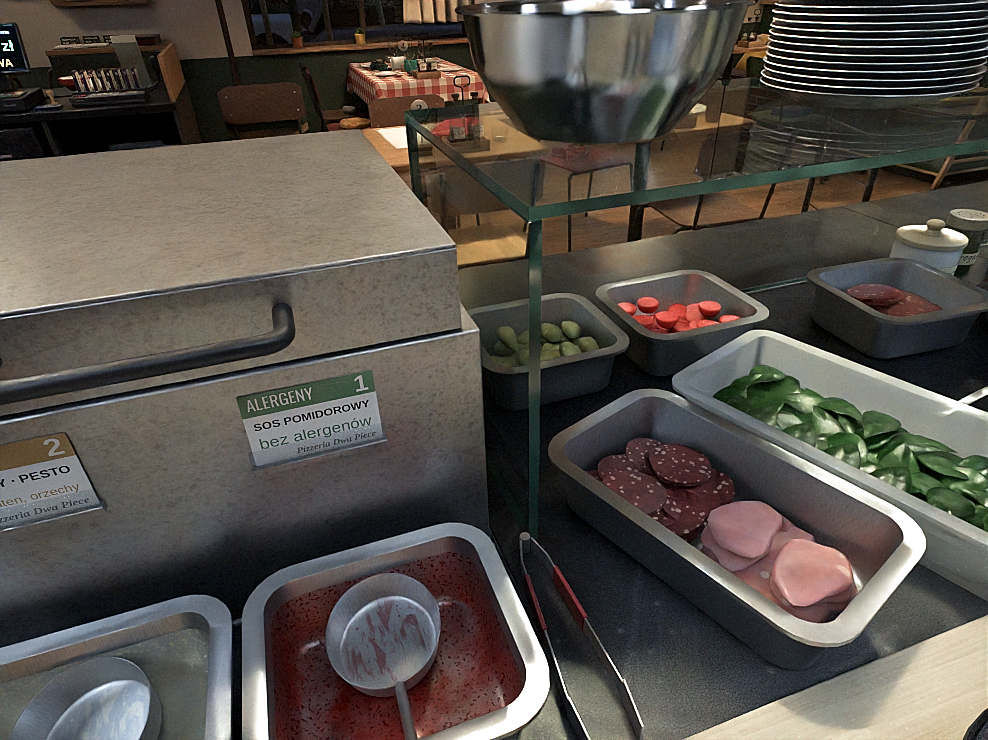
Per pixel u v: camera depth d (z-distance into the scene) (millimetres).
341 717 416
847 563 460
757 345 704
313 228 419
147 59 4212
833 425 609
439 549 467
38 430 356
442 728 408
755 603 408
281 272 361
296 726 403
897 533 462
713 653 449
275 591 428
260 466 414
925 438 588
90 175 550
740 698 421
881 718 389
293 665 439
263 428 402
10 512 373
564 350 719
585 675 437
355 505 463
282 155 595
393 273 384
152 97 2703
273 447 411
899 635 457
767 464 537
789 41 597
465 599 480
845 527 499
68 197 495
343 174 532
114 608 436
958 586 492
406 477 466
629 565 516
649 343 726
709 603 462
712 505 543
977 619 445
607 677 436
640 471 576
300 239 402
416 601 462
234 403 388
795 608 443
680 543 451
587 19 412
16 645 399
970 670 413
